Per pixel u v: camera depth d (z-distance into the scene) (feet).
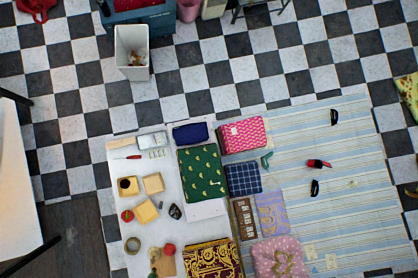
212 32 8.030
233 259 4.762
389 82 7.879
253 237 5.988
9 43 8.011
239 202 6.058
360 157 6.197
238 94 7.857
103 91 7.874
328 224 6.056
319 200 6.103
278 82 7.888
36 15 8.088
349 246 6.011
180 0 7.774
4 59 7.967
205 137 4.483
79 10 8.101
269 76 7.907
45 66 7.945
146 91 7.871
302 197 6.110
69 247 7.456
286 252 5.667
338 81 7.887
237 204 6.069
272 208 6.050
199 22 8.059
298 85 7.878
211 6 7.398
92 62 7.954
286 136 6.240
